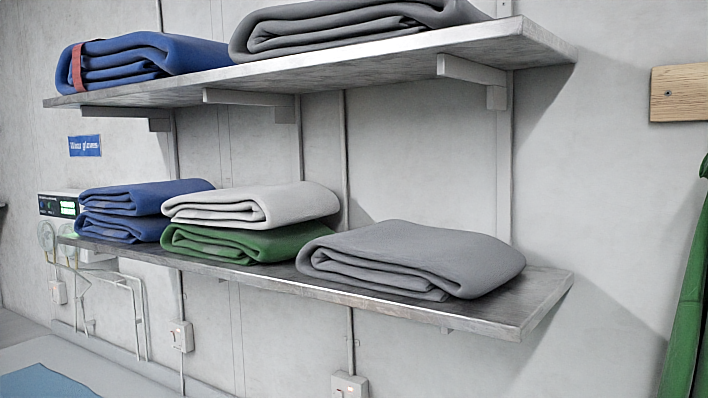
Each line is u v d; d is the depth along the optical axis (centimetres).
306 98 111.9
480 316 61.0
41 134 196.8
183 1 134.1
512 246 87.3
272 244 90.0
